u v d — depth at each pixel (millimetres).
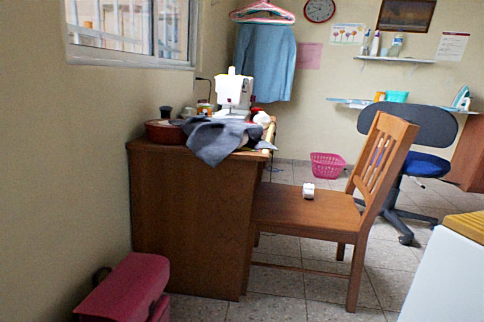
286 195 1346
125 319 755
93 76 800
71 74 716
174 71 1387
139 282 871
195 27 1729
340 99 2610
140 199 1101
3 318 623
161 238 1152
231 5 2447
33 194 654
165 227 1131
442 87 2731
